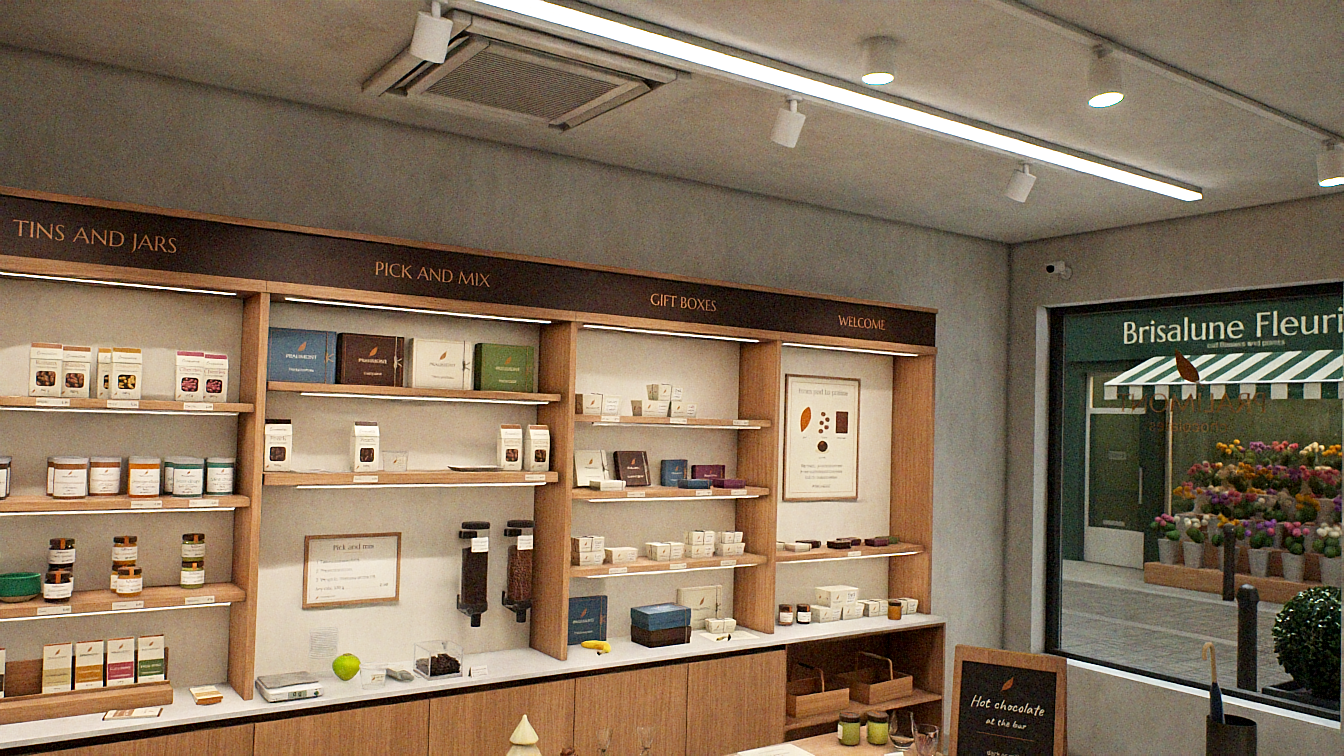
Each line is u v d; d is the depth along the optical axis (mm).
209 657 3569
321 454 3798
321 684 3601
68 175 3353
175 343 3517
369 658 3894
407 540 3985
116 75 3436
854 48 3077
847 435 5356
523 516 4275
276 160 3732
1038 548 6003
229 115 3640
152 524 3470
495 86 3424
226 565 3604
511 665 3957
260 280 3403
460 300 3811
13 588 3090
